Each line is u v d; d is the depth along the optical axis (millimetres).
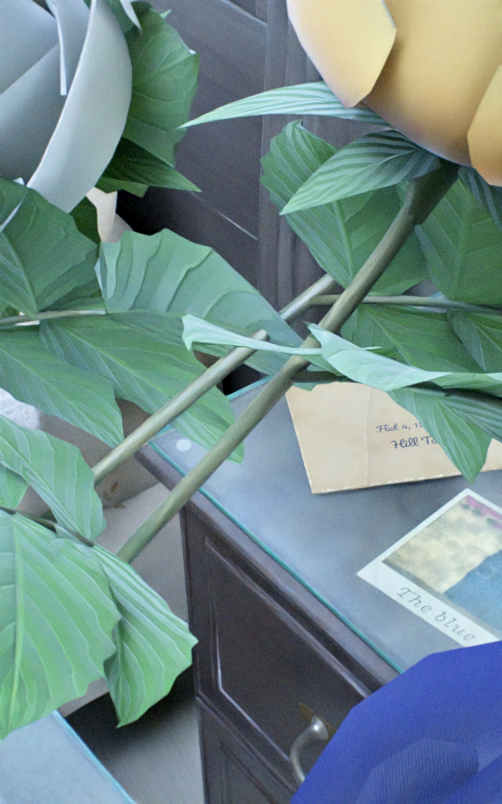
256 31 1198
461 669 147
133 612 279
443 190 261
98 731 1623
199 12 1249
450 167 255
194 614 1188
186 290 334
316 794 139
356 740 142
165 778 1577
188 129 1317
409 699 145
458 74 217
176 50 359
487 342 311
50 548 271
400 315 319
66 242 348
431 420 340
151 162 380
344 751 141
